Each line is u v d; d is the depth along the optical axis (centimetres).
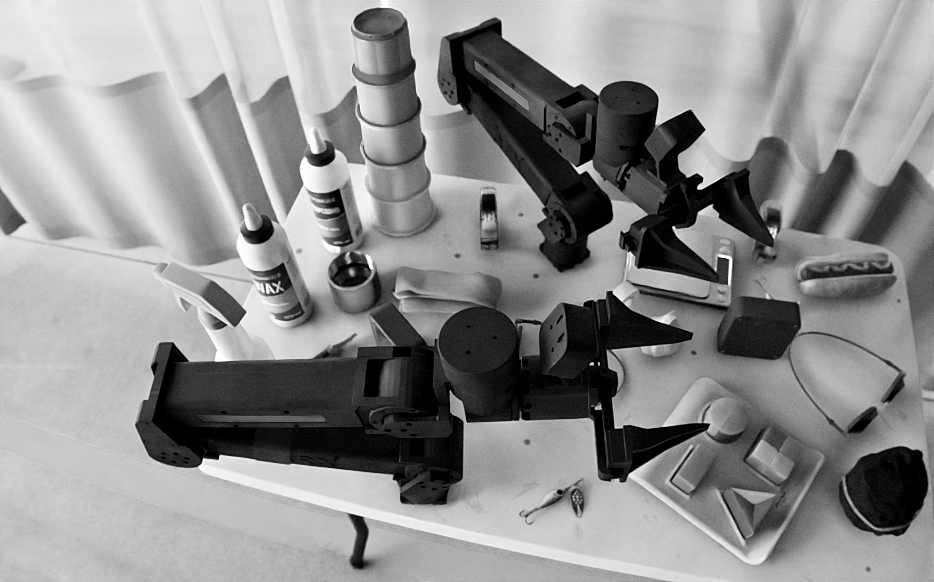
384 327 82.3
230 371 61.1
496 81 86.6
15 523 153.5
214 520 152.9
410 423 57.8
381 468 69.8
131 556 148.2
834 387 83.7
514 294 95.6
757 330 81.8
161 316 188.3
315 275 99.7
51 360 181.6
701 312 91.9
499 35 89.6
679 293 92.2
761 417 80.8
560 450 81.8
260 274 84.2
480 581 142.0
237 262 198.0
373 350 60.0
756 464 76.3
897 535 66.9
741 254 97.3
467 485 80.0
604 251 99.1
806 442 79.7
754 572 71.2
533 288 96.0
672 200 69.4
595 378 57.8
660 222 64.7
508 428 84.0
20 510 155.5
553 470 80.4
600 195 88.6
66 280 198.6
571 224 87.0
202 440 65.2
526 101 82.5
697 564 72.4
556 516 77.1
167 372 61.9
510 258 99.3
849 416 81.1
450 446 69.6
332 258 94.2
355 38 77.4
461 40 89.5
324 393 58.7
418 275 93.2
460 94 95.1
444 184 108.8
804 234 98.7
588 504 77.6
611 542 74.8
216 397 59.7
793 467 77.1
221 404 59.4
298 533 150.4
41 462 163.2
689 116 63.4
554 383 56.0
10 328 189.2
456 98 95.7
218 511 154.2
